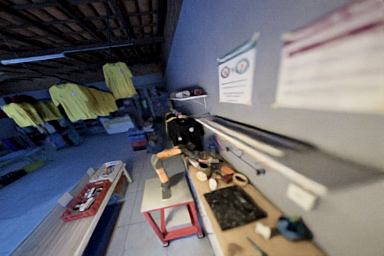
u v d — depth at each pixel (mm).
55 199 1719
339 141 315
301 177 278
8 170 2985
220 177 860
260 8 411
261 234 518
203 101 1206
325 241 427
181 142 1449
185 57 1355
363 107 261
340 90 286
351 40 251
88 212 929
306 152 365
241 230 543
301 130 397
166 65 2999
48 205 1625
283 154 359
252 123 613
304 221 485
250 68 523
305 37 319
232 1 514
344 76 274
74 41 2040
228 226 557
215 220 601
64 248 755
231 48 603
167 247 974
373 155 267
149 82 5313
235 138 539
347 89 275
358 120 274
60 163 2924
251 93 561
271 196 634
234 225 557
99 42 2262
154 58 3652
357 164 290
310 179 269
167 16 1588
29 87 4775
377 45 225
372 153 268
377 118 248
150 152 2470
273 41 401
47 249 764
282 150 394
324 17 277
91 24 1656
